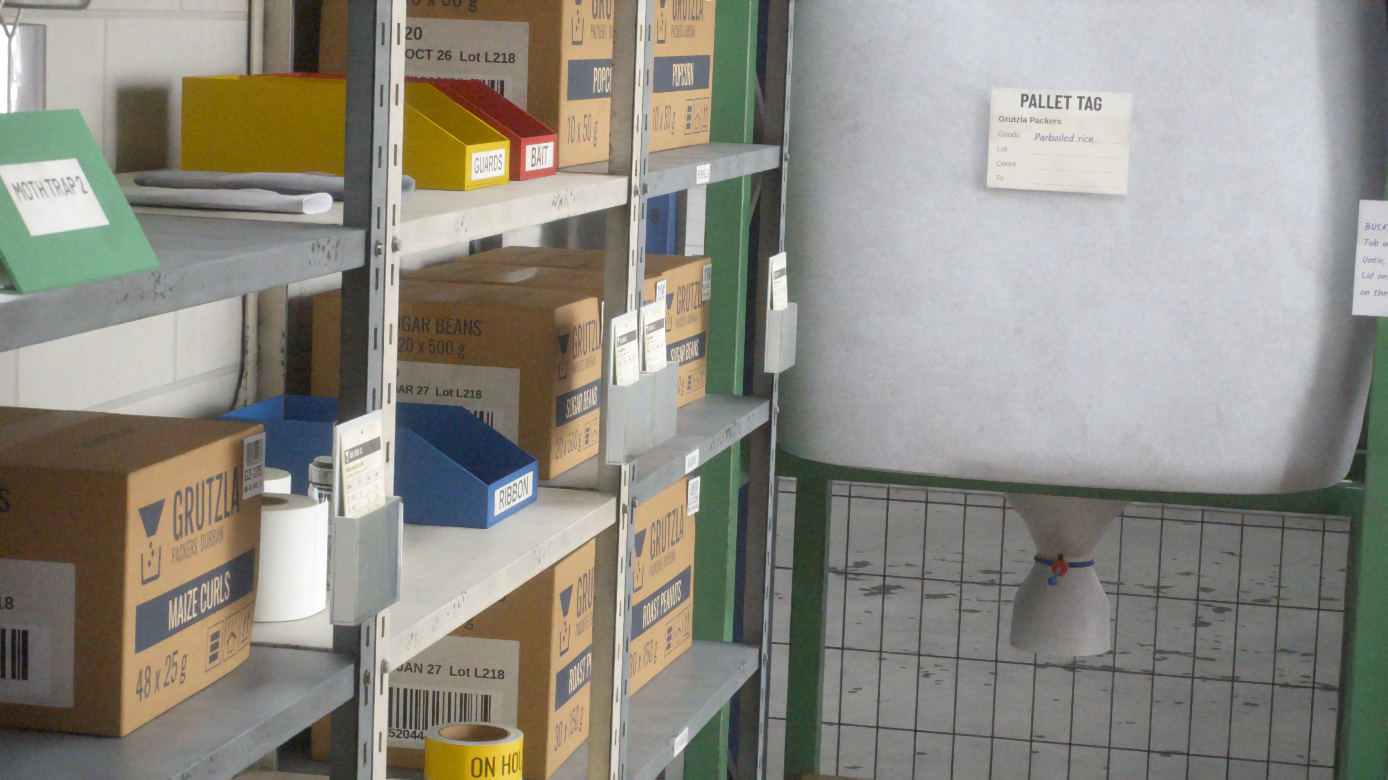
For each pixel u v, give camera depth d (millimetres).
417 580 2885
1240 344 4540
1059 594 5063
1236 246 4526
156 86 3191
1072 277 4579
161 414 3263
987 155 4587
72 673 2238
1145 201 4552
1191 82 4531
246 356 3487
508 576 2982
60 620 2235
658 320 3512
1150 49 4536
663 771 5931
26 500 2230
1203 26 4521
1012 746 6850
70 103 2980
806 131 4687
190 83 3061
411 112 3016
